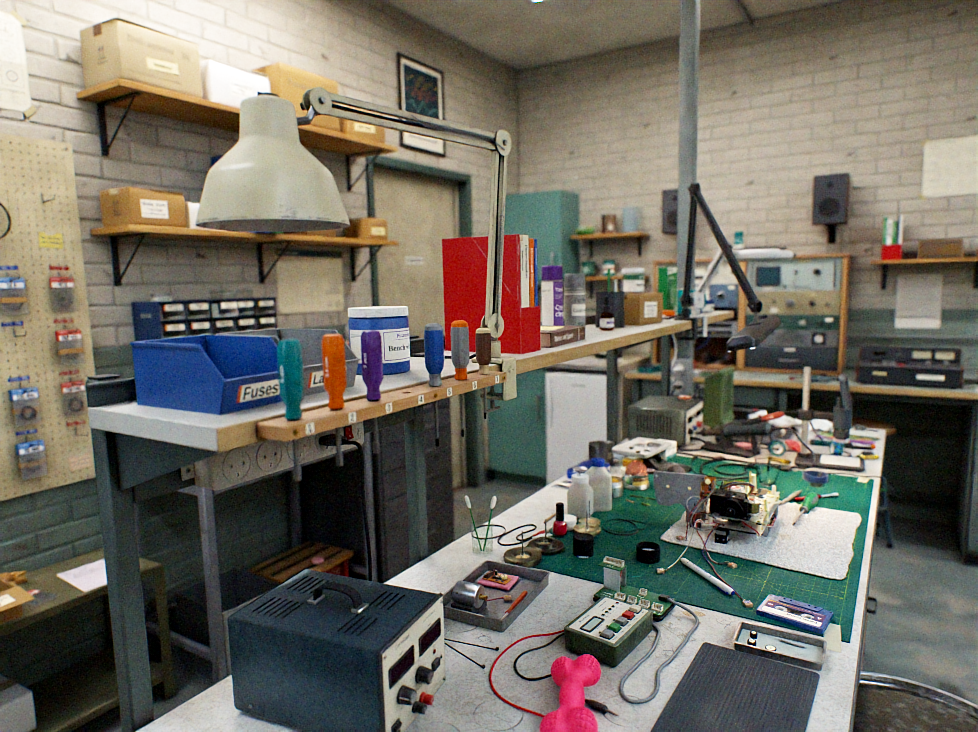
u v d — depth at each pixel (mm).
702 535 1399
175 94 2272
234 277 2822
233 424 656
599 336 1563
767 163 3939
